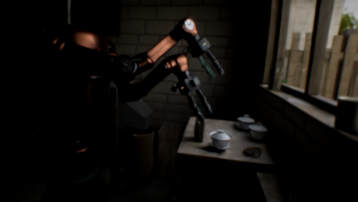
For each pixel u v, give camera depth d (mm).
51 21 2516
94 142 1945
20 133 2163
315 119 669
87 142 1208
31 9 2537
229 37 2189
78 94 957
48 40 789
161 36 2312
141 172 2052
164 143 2165
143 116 1934
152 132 2062
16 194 1865
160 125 2492
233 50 2201
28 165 2342
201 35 2235
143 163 2042
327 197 555
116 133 1840
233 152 931
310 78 927
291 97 1050
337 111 568
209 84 2309
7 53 2711
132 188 2057
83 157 1125
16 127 2122
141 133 2242
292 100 957
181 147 953
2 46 2706
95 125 1912
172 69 876
